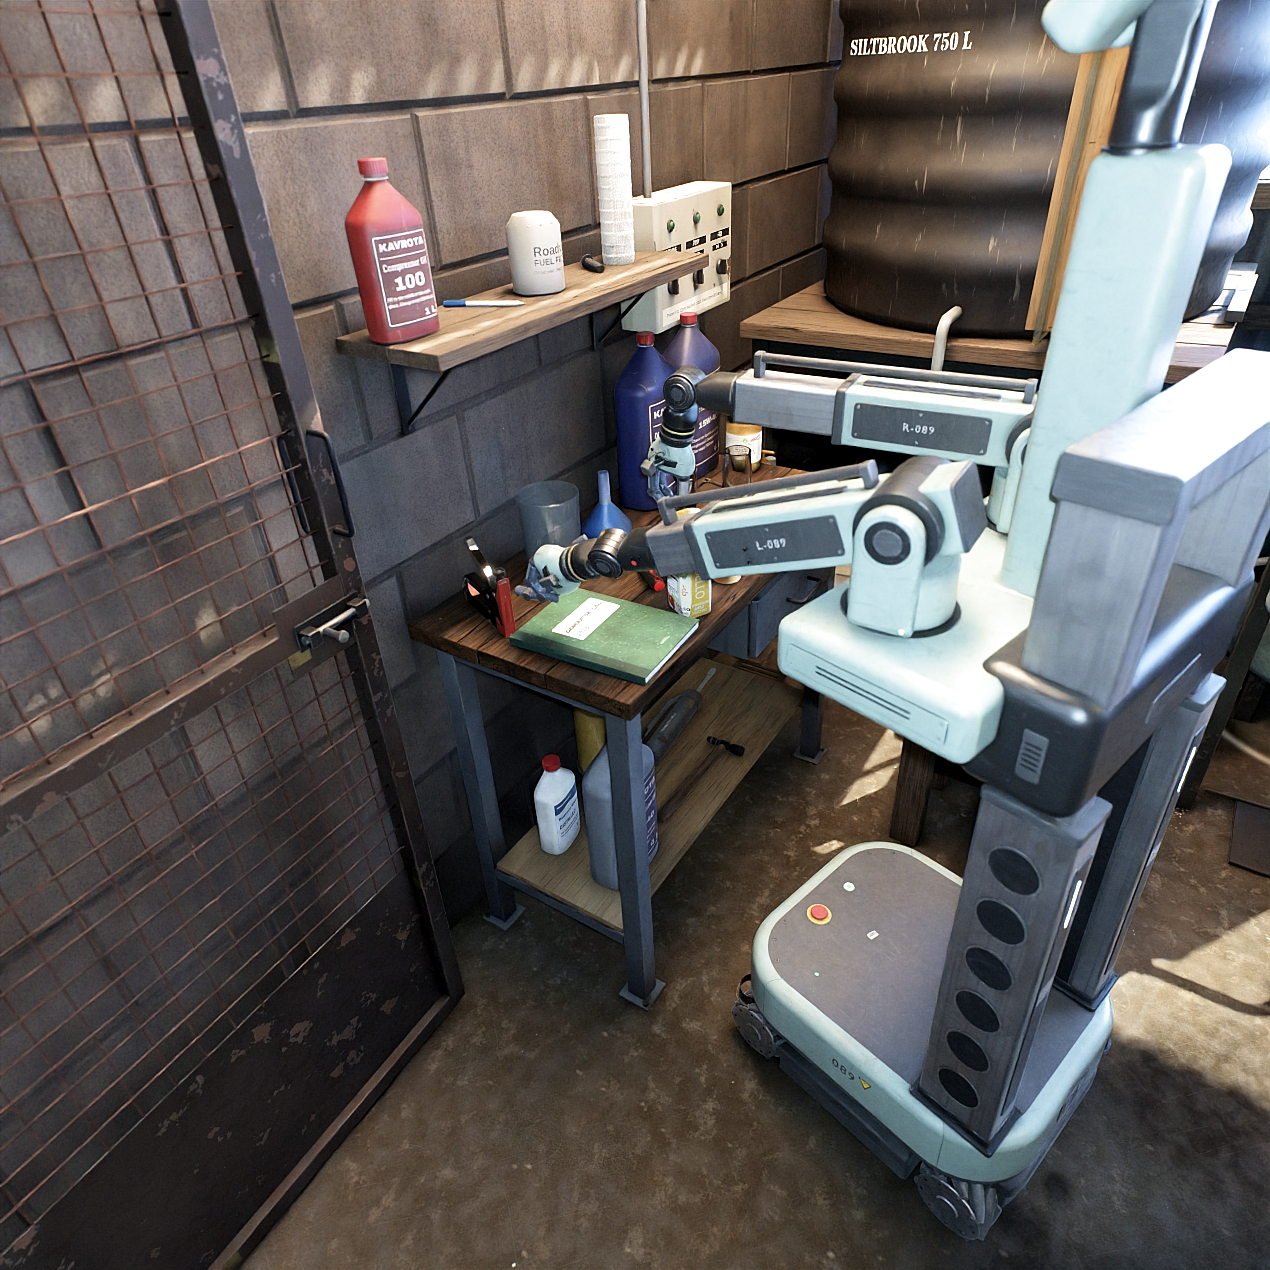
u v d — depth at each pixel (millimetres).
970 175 1936
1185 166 835
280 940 1621
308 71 1226
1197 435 858
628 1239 1522
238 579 1339
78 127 1023
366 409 1455
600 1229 1537
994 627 1071
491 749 2006
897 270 2134
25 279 1014
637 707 1423
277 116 1211
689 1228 1532
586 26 1655
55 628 1138
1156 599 887
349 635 1355
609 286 1589
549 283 1538
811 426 1359
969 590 1146
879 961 1650
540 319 1422
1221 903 2048
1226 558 1113
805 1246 1503
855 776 2445
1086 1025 1532
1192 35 816
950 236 2030
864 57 2066
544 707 2146
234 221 1052
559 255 1535
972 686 975
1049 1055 1489
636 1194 1579
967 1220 1458
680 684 2498
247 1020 1405
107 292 1086
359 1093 1703
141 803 1306
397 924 1675
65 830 1066
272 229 1239
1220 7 1734
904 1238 1508
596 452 2053
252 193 1051
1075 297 946
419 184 1428
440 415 1605
